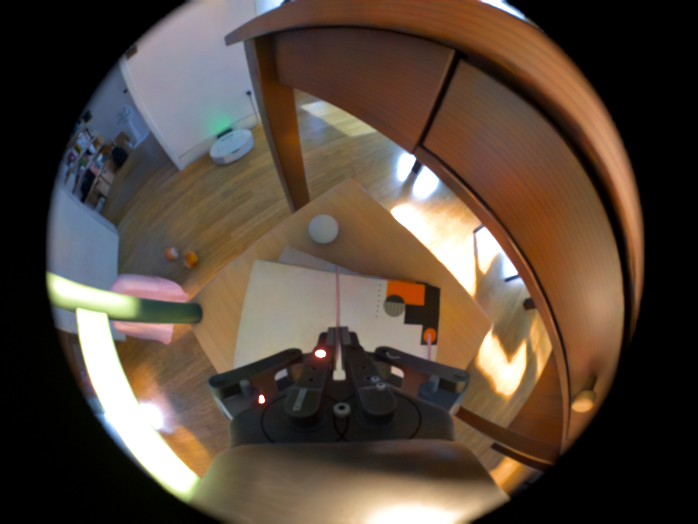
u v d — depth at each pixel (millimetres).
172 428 320
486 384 557
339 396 59
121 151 897
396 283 184
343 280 182
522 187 63
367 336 163
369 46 68
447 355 223
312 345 157
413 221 835
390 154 1003
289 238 275
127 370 372
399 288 182
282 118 250
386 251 277
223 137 912
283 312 166
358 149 999
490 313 691
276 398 55
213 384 52
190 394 460
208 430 395
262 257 261
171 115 539
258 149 971
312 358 90
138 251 672
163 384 436
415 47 51
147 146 1125
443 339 232
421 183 933
